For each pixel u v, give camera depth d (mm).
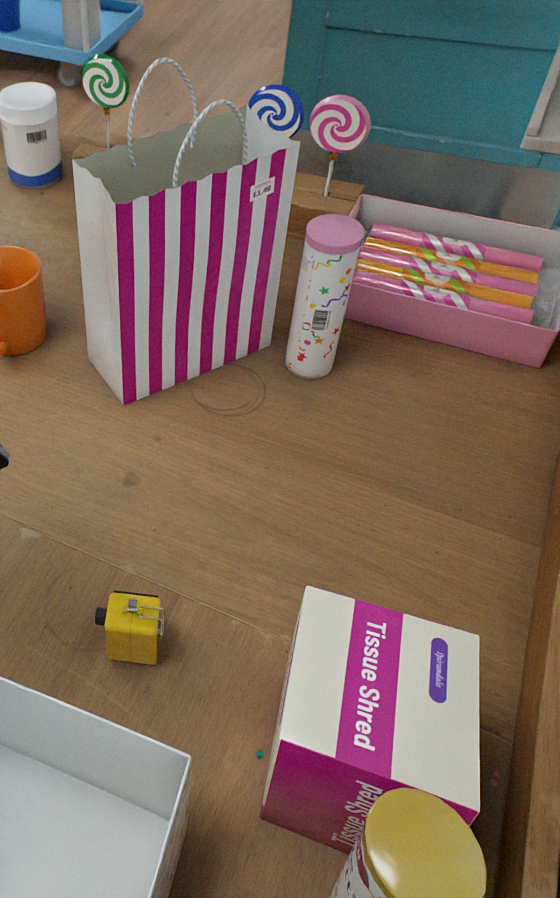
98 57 1001
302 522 707
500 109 2318
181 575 675
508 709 591
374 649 489
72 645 637
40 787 565
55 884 526
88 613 655
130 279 706
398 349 853
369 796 462
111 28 3357
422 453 755
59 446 781
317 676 479
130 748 488
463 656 485
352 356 850
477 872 376
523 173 2389
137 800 546
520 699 589
